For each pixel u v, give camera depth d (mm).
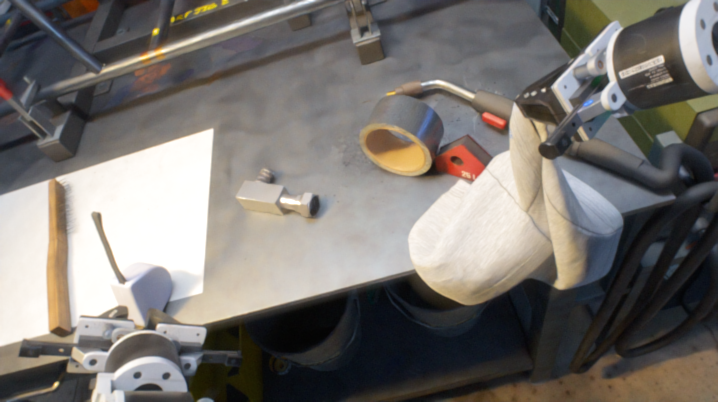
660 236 837
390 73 717
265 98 758
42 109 925
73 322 578
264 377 1206
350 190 597
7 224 730
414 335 1176
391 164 591
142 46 938
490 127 602
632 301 966
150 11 1072
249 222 606
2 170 829
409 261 515
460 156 531
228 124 741
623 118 828
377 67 734
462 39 724
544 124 380
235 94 785
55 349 351
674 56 249
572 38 943
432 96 664
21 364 559
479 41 711
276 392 1175
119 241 643
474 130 606
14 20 1020
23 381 659
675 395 1116
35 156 828
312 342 1224
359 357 1177
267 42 860
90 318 373
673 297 1157
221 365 1252
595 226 468
